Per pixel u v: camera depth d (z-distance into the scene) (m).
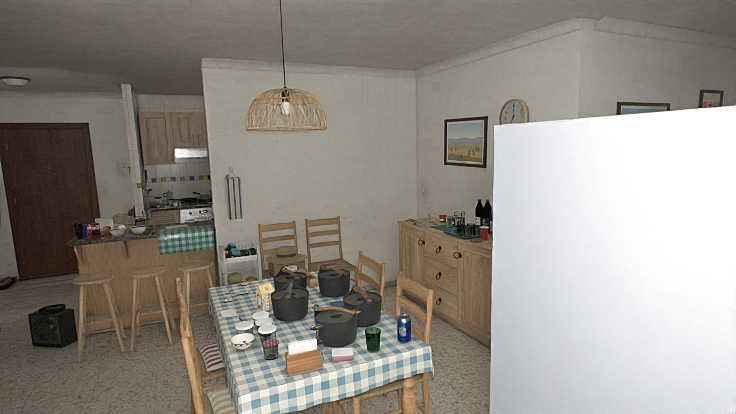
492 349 0.359
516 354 0.333
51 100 5.595
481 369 3.138
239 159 4.119
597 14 2.826
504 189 0.329
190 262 3.903
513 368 0.338
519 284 0.323
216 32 3.004
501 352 0.349
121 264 3.966
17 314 4.483
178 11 2.532
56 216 5.775
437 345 3.532
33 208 5.655
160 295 3.641
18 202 5.579
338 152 4.546
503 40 3.464
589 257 0.266
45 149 5.631
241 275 4.267
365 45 3.513
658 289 0.230
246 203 4.200
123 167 6.020
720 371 0.207
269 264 4.121
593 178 0.259
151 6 2.432
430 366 1.941
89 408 2.790
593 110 3.039
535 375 0.317
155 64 4.040
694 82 3.510
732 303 0.200
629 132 0.236
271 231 4.342
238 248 4.221
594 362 0.270
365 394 2.092
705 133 0.203
